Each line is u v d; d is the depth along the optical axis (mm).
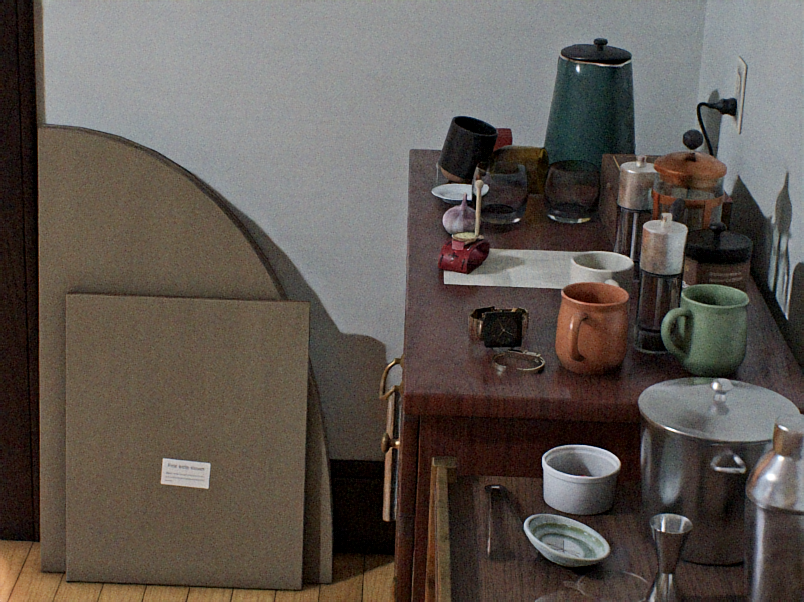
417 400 2187
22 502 3641
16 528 3661
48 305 3427
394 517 2984
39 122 3399
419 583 2287
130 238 3396
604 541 1976
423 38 3338
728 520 1947
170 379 3427
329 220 3457
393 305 3513
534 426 2213
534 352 2326
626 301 2243
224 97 3379
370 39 3340
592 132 3001
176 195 3376
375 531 3656
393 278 3495
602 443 2220
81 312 3401
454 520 2050
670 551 1860
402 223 3457
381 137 3402
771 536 1797
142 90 3377
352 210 3450
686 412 1951
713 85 3203
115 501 3480
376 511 3641
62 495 3512
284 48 3347
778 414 1962
